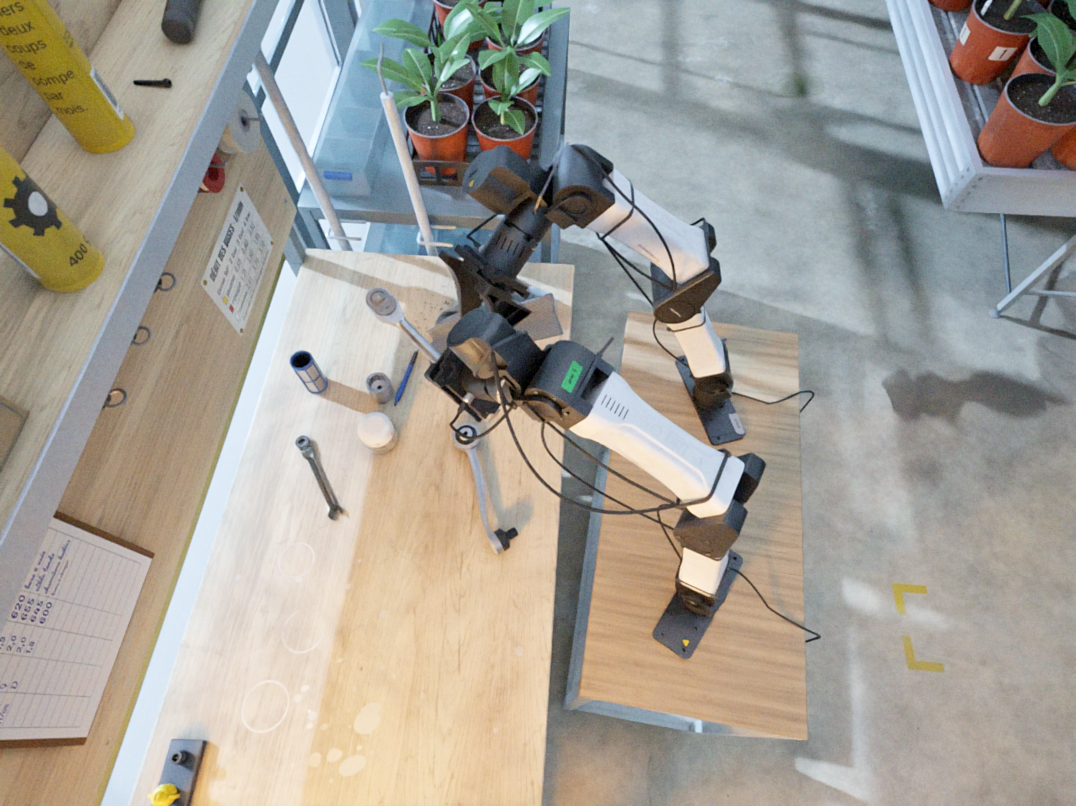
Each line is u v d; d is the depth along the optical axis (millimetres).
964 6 1966
